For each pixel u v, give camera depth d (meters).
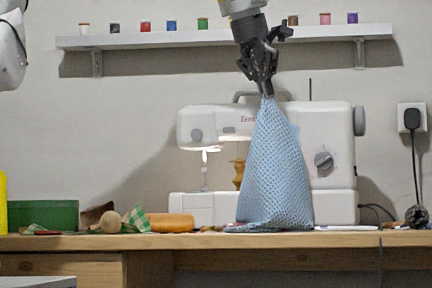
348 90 2.930
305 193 2.553
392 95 2.912
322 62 2.943
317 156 2.623
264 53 2.523
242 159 2.878
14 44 1.973
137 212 2.713
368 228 2.470
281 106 2.665
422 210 2.470
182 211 2.647
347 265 2.884
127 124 3.015
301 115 2.649
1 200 2.609
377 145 2.912
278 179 2.469
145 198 2.998
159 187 2.994
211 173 2.974
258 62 2.527
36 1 3.069
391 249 2.869
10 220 2.785
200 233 2.467
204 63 2.991
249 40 2.532
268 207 2.435
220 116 2.683
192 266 2.945
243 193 2.537
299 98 2.948
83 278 2.476
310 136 2.643
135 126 3.011
